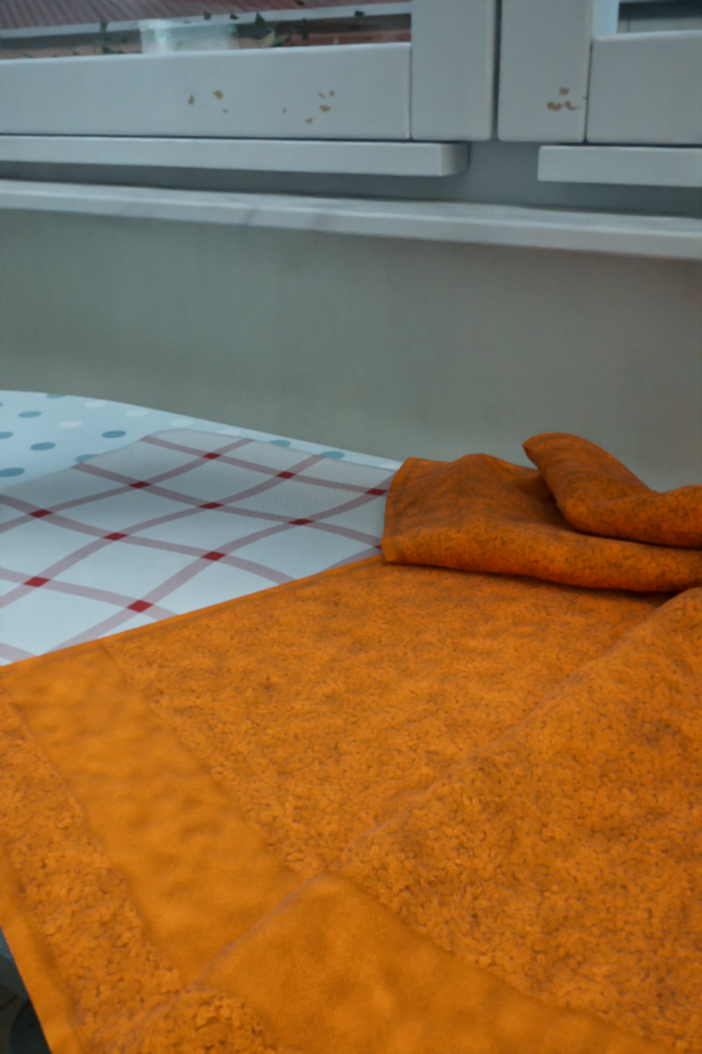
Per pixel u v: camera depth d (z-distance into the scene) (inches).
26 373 34.22
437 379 25.04
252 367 28.36
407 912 9.81
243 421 29.27
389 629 15.57
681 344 21.32
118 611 16.60
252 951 9.23
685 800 11.71
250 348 28.16
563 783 11.58
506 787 11.32
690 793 11.82
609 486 17.57
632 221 20.11
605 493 17.36
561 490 17.54
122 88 27.47
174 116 26.79
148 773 12.36
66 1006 9.51
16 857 11.07
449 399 25.04
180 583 17.50
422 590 16.75
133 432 25.25
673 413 21.93
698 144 19.83
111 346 31.36
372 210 22.57
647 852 10.96
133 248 29.39
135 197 26.16
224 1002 8.88
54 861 10.99
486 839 10.77
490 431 24.69
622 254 19.42
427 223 21.53
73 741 12.98
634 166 20.39
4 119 30.50
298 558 18.34
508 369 23.83
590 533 17.02
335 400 27.09
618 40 19.90
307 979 9.12
